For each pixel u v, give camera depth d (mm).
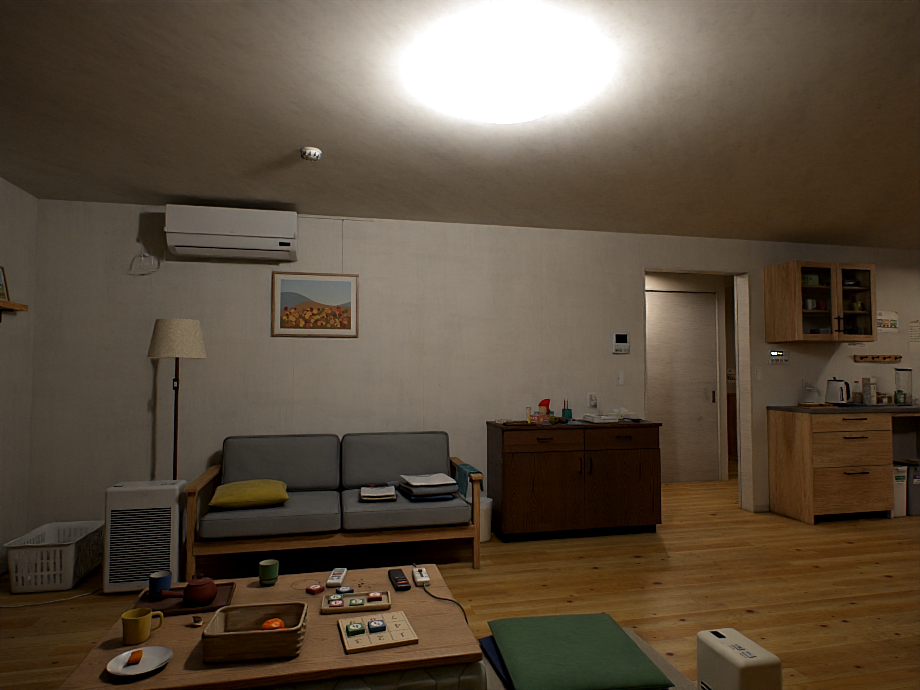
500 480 3973
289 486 3724
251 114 2511
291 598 1947
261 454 3730
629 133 2713
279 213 3810
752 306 4901
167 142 2818
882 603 2925
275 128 2656
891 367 5197
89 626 2664
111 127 2645
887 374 5184
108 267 3814
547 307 4488
